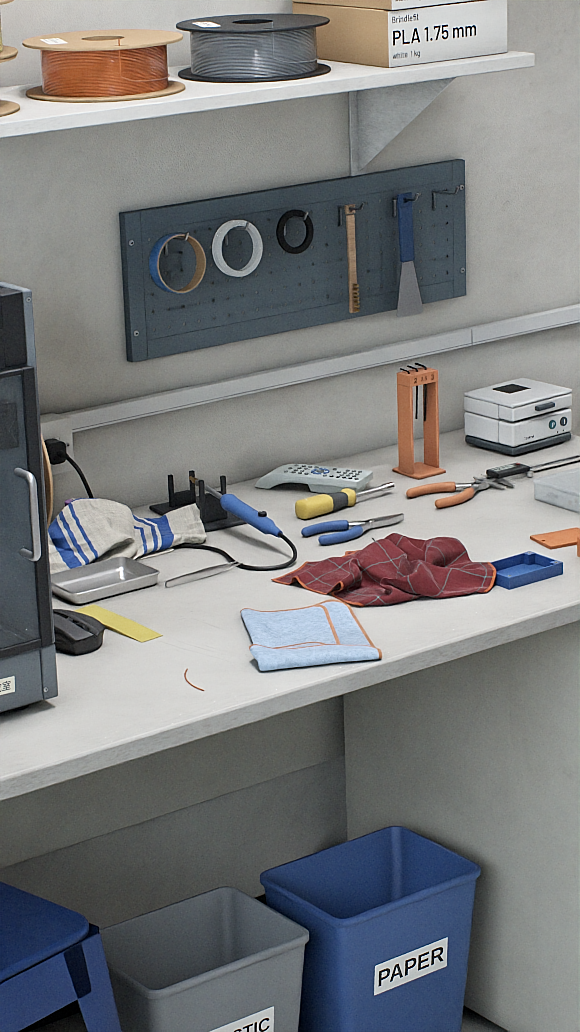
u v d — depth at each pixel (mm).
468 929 3255
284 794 3651
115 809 3386
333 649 2761
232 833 3606
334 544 3175
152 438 3356
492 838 3320
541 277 3732
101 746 2549
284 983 3070
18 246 3157
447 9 3181
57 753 2534
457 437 3650
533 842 3248
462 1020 3445
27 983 2693
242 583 3037
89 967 2764
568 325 3790
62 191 3179
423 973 3225
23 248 3163
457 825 3379
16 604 2667
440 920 3215
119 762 2562
